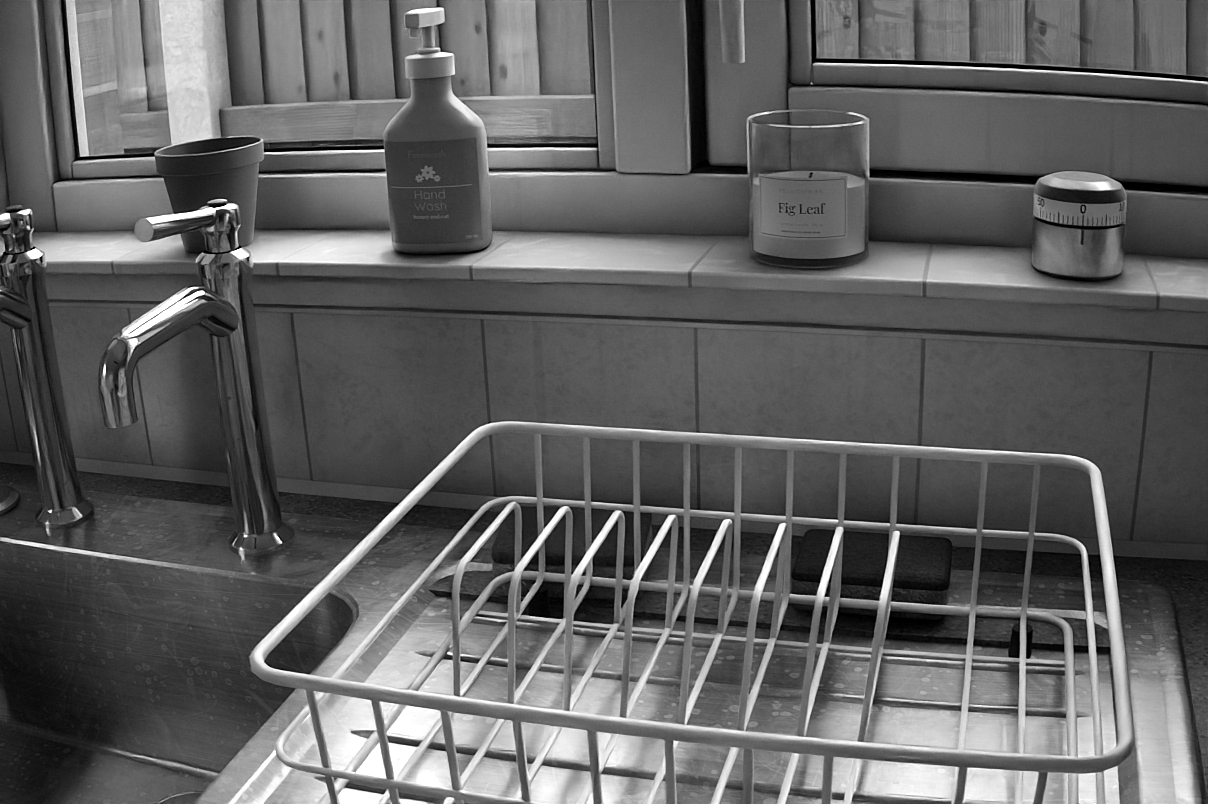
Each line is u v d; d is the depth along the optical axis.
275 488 0.912
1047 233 0.811
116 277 1.019
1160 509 0.834
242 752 0.679
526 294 0.924
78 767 0.944
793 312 0.873
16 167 1.117
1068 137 0.872
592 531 0.849
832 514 0.904
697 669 0.757
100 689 0.952
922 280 0.821
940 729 0.681
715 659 0.766
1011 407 0.842
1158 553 0.837
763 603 0.819
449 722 0.518
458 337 0.940
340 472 1.007
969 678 0.681
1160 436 0.818
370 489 1.000
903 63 0.908
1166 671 0.697
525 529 0.857
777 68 0.917
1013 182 0.894
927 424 0.863
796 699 0.720
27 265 0.897
